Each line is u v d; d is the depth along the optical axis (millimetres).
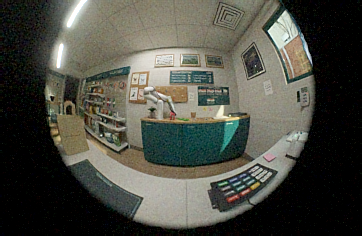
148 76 1541
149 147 993
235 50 1342
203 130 1013
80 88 1754
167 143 1001
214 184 143
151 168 824
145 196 82
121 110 1443
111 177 101
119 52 1560
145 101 1456
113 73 1530
